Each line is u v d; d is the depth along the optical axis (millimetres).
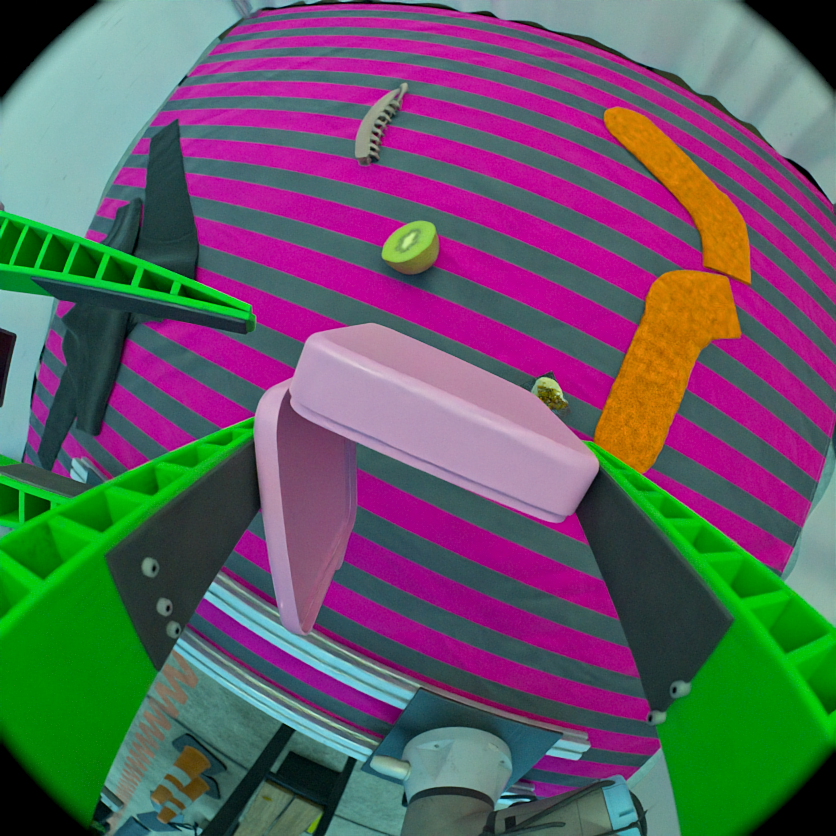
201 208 430
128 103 388
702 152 343
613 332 368
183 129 441
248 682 401
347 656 393
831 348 320
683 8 193
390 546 398
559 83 367
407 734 361
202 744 1275
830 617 217
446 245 389
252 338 417
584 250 370
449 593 390
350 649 402
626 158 360
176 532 54
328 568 134
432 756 323
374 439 81
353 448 165
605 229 366
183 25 351
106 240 438
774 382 338
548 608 377
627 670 363
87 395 445
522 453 78
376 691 371
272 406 82
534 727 343
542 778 374
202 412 427
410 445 79
